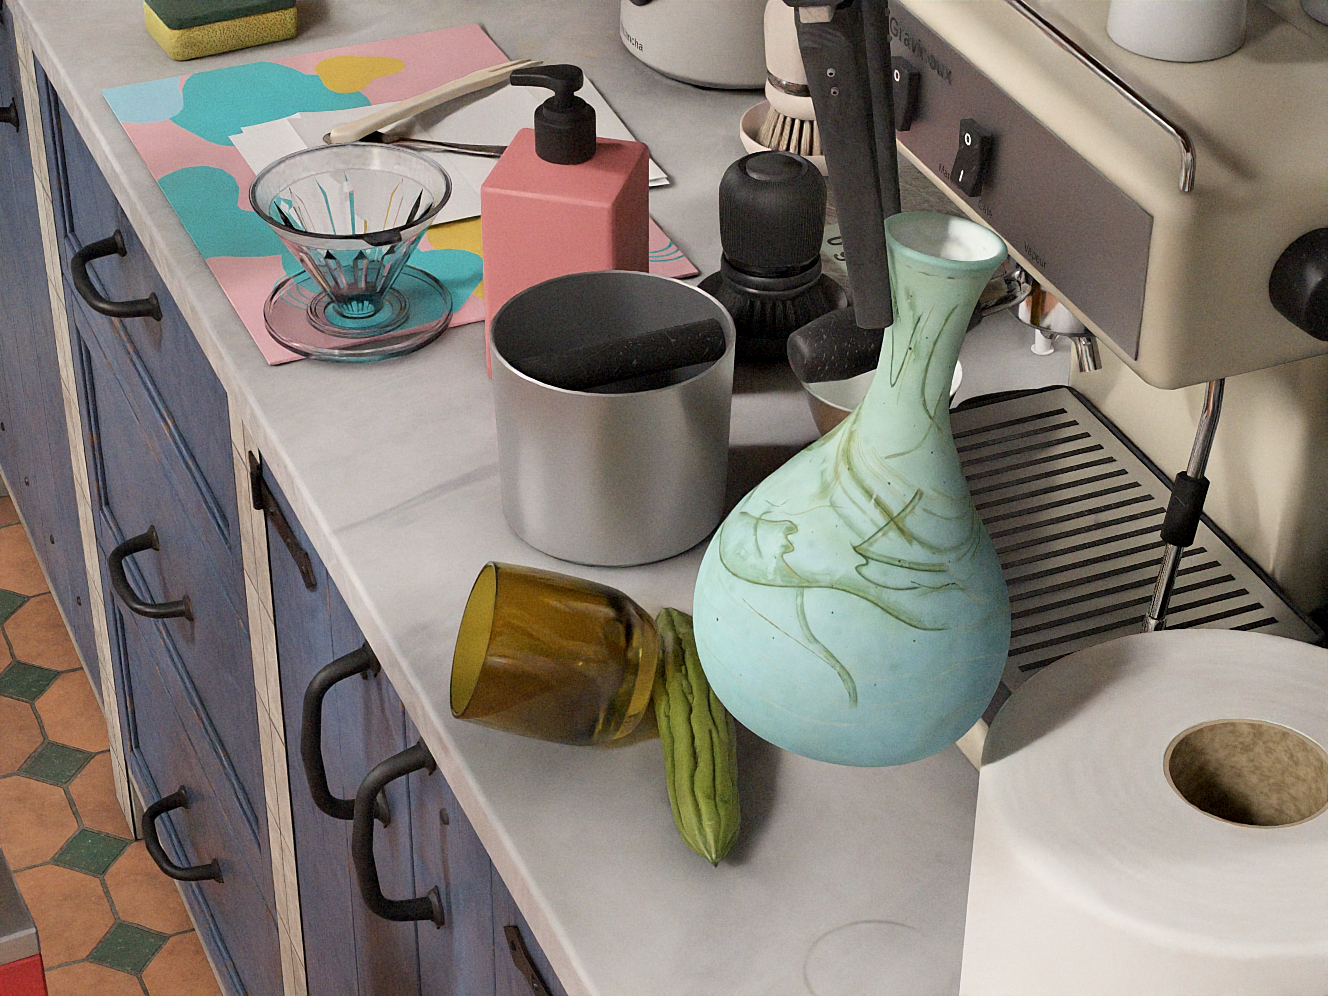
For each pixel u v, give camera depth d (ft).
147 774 8.430
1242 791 3.647
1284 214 3.875
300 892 6.505
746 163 5.442
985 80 4.201
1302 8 4.299
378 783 5.029
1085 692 3.632
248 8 6.627
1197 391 4.693
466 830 4.943
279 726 6.298
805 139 6.144
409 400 5.426
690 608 4.886
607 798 4.475
